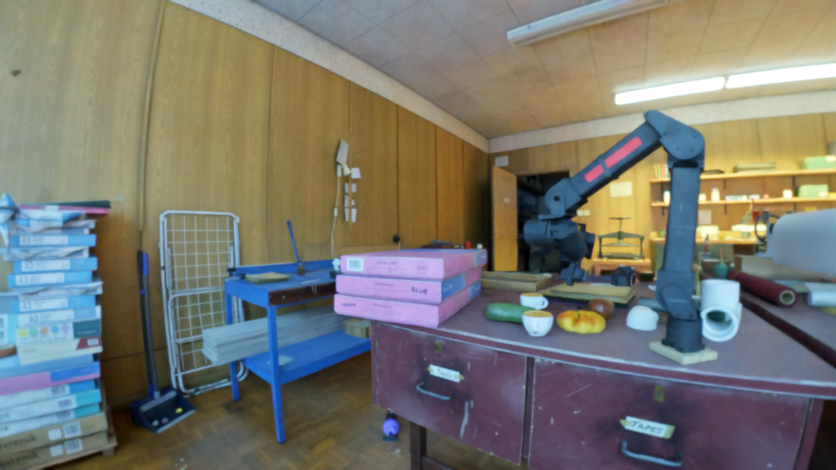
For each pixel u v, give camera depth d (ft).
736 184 10.605
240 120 6.416
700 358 1.389
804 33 5.736
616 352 1.664
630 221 13.381
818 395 0.953
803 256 2.236
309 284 4.653
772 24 5.813
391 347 2.738
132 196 4.768
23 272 2.721
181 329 5.411
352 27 7.768
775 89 8.974
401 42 8.555
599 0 6.366
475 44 8.631
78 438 3.004
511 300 3.232
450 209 14.117
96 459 3.133
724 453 1.234
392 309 2.482
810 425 0.993
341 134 8.857
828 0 4.413
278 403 4.106
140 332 4.818
